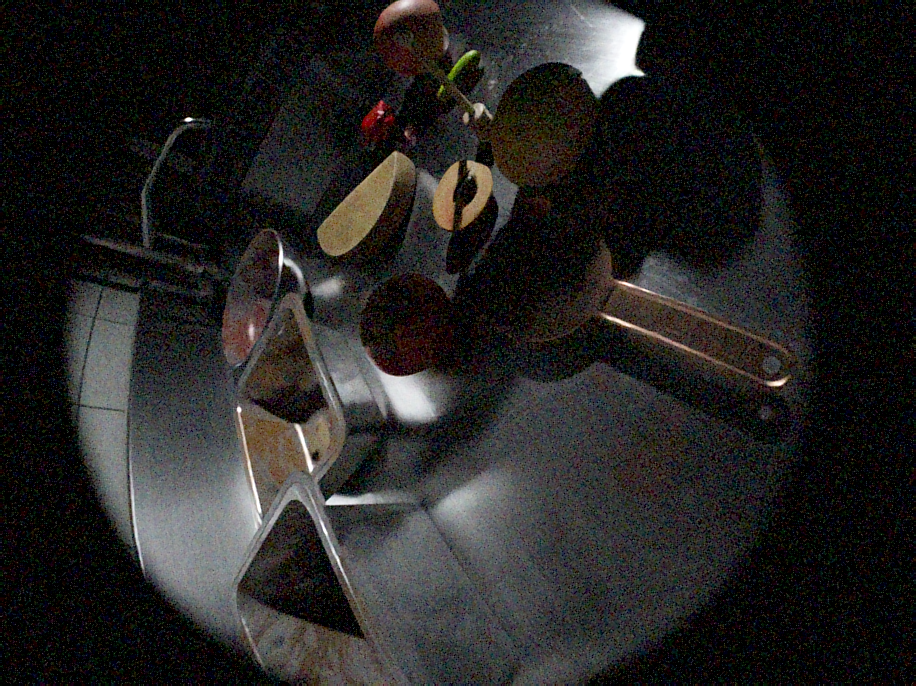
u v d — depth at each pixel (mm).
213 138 734
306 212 921
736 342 130
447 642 145
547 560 177
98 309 477
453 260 267
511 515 196
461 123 293
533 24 260
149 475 334
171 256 584
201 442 414
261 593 213
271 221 795
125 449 346
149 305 538
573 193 210
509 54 272
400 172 297
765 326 134
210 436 430
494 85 276
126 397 398
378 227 304
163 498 326
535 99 162
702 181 161
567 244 189
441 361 255
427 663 129
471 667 139
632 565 150
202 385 488
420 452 251
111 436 353
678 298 161
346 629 227
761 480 124
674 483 147
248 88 666
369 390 289
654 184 178
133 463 331
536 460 194
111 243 500
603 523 164
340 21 621
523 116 166
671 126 175
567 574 169
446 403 244
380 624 121
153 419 391
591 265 178
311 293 410
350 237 323
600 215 196
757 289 138
